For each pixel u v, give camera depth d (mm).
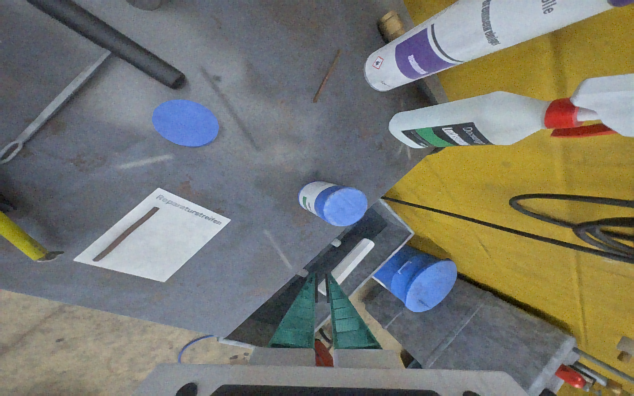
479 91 330
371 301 1696
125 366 1108
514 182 453
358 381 66
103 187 197
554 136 221
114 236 210
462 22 172
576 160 334
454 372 68
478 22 164
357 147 308
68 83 170
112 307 228
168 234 231
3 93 158
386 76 259
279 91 241
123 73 183
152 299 243
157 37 186
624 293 566
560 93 272
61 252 191
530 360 1025
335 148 293
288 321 115
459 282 1454
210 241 254
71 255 201
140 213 215
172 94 201
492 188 512
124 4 172
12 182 172
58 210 188
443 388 63
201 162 227
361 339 103
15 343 887
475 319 1256
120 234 212
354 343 103
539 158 369
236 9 204
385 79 265
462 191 600
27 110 165
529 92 291
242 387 57
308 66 248
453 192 633
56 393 1004
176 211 228
